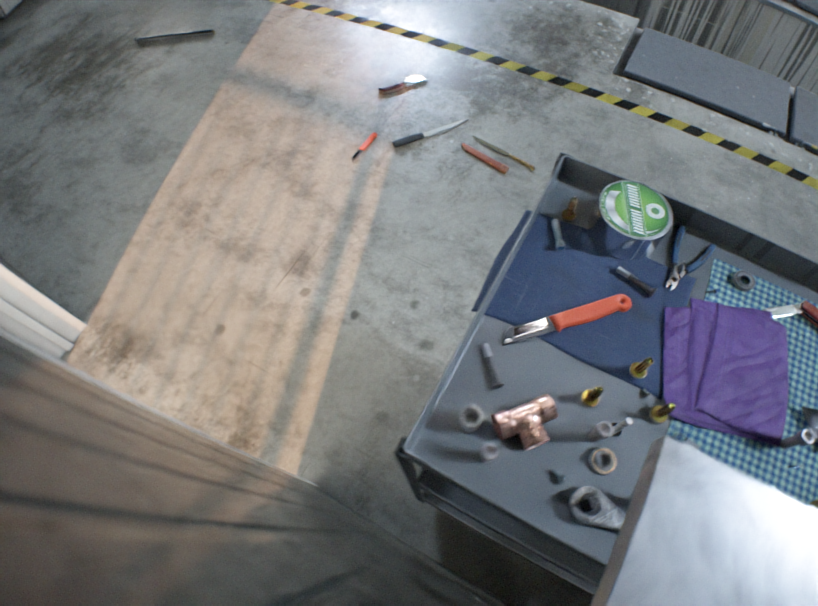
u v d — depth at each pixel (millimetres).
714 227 623
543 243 645
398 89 1993
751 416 514
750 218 1629
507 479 507
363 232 1659
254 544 243
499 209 1683
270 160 1839
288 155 1847
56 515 121
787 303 588
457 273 1566
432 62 2083
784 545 212
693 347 560
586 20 2215
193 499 253
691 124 1859
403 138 1827
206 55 2200
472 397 551
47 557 97
